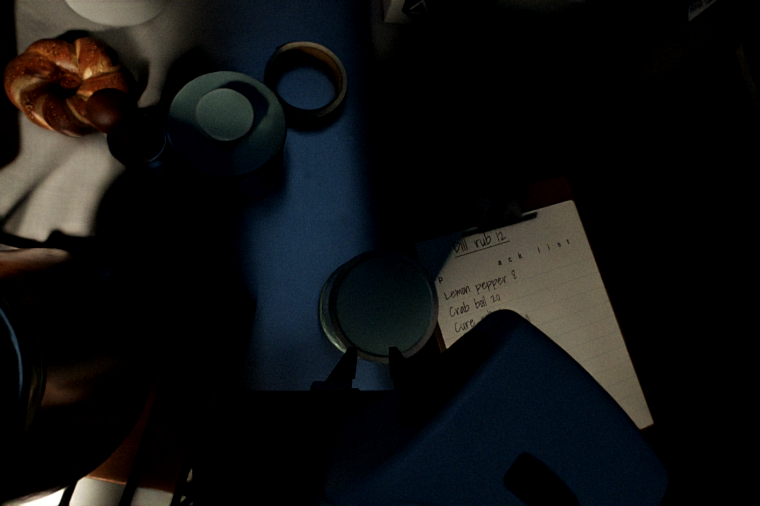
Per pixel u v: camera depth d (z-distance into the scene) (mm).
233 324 379
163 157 439
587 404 108
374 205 480
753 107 1398
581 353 487
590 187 538
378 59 516
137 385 281
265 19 498
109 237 422
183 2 483
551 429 104
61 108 407
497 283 484
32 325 207
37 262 254
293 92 488
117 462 371
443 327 463
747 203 1697
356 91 503
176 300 405
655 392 501
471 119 436
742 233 1664
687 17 1334
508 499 100
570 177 535
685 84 1755
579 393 108
